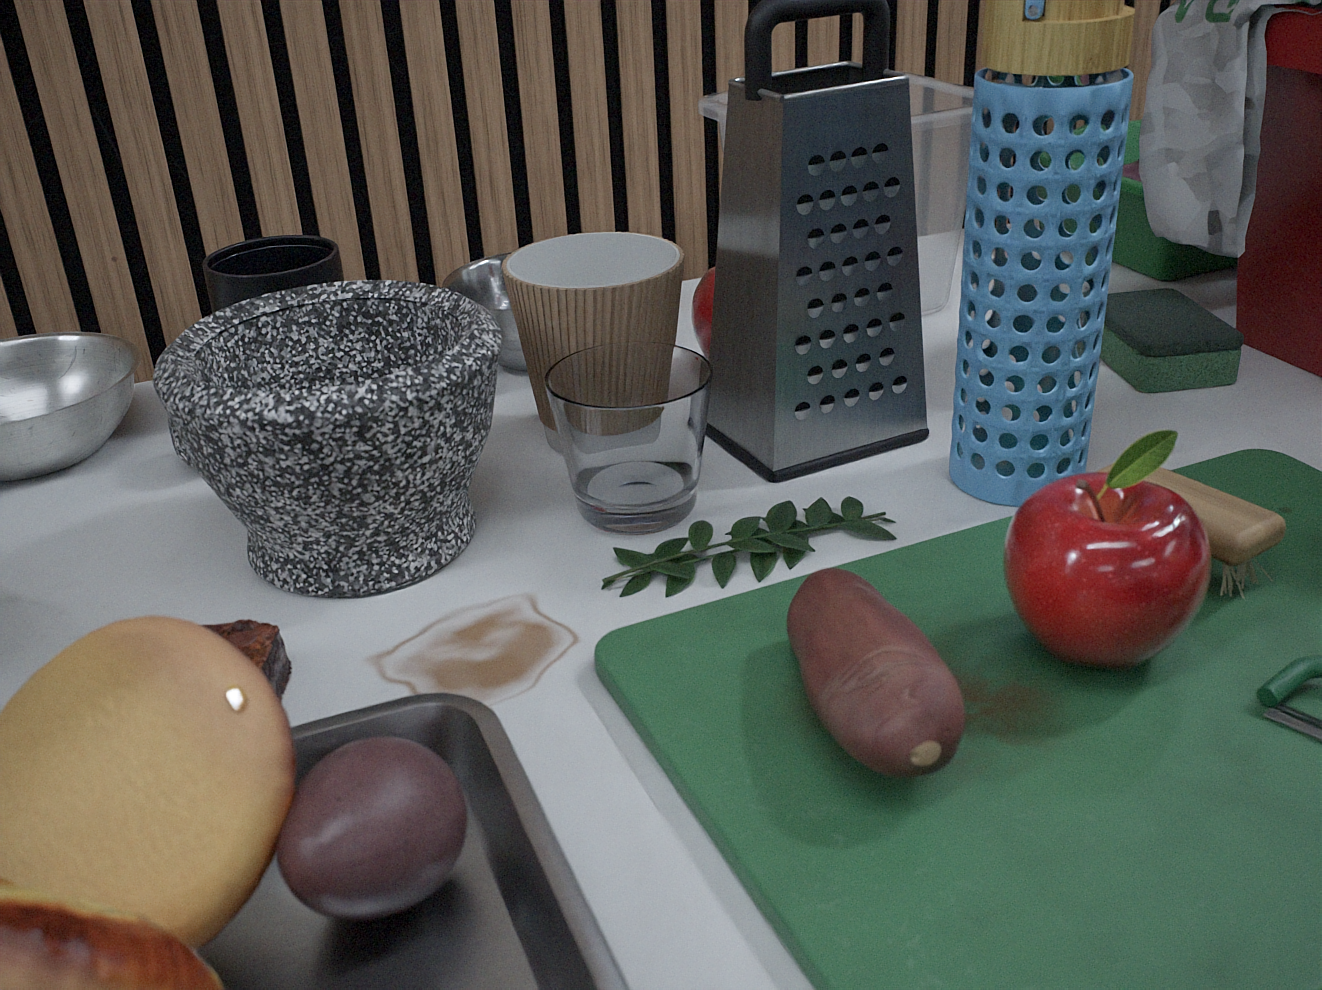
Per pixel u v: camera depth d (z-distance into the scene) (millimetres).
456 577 650
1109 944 410
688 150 1067
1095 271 627
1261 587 584
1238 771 478
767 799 478
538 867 425
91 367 849
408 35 945
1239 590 583
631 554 653
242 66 911
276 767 416
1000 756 492
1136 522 501
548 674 573
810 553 653
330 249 845
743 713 523
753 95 659
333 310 694
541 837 433
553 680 569
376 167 976
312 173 960
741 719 520
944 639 561
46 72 866
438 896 457
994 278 635
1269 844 445
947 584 599
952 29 1114
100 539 704
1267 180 799
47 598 652
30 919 323
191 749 416
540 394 750
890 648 472
